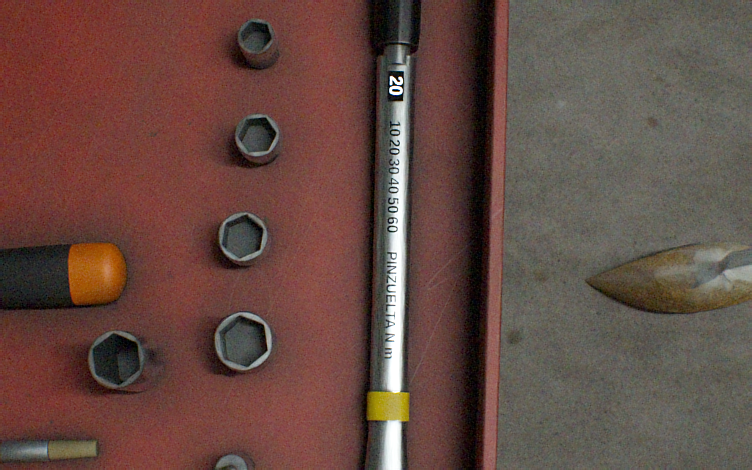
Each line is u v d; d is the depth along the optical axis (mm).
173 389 597
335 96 620
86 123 620
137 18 629
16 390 598
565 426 1338
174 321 603
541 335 1355
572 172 1386
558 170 1386
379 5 607
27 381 599
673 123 1393
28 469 591
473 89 620
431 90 620
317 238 608
